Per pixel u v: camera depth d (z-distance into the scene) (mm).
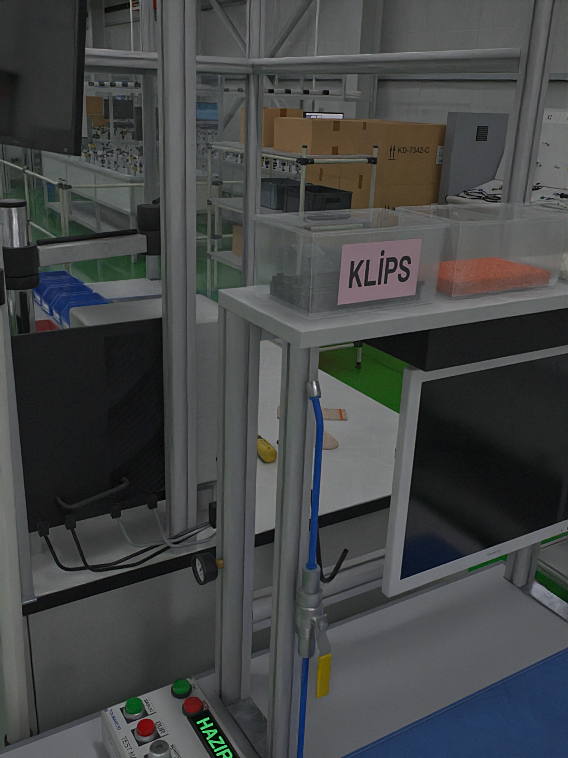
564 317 978
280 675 934
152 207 1205
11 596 1013
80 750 1019
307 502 862
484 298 918
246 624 1063
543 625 1300
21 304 1076
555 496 1197
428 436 998
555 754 1040
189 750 950
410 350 896
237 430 946
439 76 9829
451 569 1118
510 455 1103
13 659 1047
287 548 869
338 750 1034
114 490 1168
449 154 6135
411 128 6024
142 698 1028
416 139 6085
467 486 1074
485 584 1405
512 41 8942
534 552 1382
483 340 912
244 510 1000
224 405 953
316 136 4508
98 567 1165
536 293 952
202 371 1208
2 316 897
